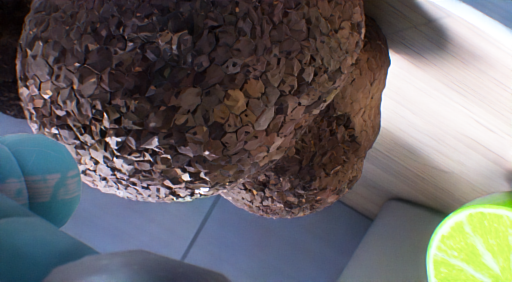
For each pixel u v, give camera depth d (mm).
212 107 150
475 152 255
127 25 147
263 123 155
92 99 151
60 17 156
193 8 143
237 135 154
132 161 155
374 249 420
